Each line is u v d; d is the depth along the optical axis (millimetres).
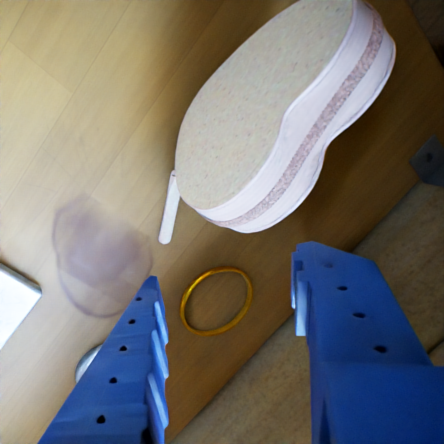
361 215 297
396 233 296
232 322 315
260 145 158
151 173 242
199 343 321
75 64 204
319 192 278
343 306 77
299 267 96
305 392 297
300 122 151
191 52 214
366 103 151
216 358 334
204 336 319
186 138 217
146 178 243
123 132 226
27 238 243
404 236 290
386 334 67
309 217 286
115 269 268
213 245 278
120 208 248
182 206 258
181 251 274
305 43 154
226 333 323
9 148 216
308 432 282
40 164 224
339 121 156
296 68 154
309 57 149
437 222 276
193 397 352
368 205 294
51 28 194
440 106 267
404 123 267
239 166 166
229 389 356
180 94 223
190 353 324
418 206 292
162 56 212
